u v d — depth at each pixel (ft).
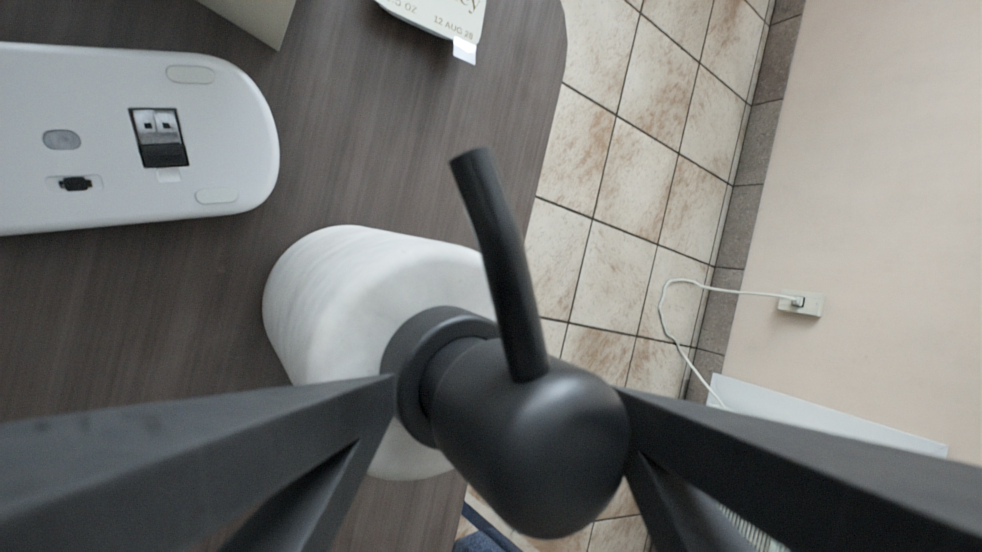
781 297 4.466
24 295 0.494
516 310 0.219
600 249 4.403
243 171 0.534
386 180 0.700
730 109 5.321
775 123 5.236
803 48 5.165
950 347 3.644
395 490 0.771
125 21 0.513
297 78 0.616
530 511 0.211
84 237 0.516
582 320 4.384
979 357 3.497
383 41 0.673
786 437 0.169
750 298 5.087
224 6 0.542
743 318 5.107
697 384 5.383
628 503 5.126
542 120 0.850
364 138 0.674
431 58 0.717
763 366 4.820
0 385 0.492
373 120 0.678
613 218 4.452
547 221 3.998
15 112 0.428
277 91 0.605
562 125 3.964
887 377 3.938
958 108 3.908
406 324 0.354
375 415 0.275
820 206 4.672
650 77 4.508
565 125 3.983
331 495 0.220
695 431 0.196
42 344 0.507
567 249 4.166
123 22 0.512
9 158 0.432
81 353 0.526
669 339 5.191
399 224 0.720
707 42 4.938
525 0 0.799
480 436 0.228
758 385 4.823
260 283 0.620
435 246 0.377
